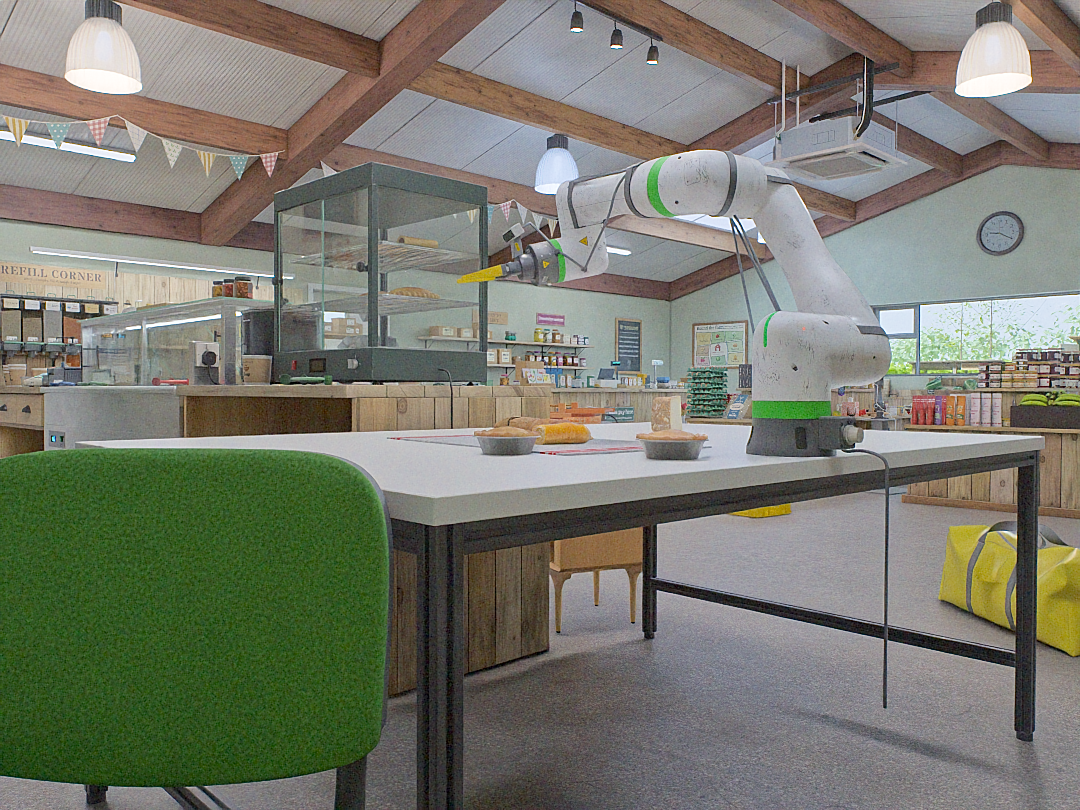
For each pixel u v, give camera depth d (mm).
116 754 863
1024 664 2217
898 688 2602
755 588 3921
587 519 1102
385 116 7691
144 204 8505
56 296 8020
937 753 2135
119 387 3644
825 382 1506
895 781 1980
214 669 878
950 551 3595
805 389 1489
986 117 8958
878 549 4903
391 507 976
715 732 2262
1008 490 6464
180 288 8816
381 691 836
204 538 917
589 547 3126
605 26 6940
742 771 2030
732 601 2861
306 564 890
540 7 6550
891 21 6933
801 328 1493
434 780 939
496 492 975
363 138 8001
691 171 1680
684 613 3476
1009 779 1992
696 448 1423
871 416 8519
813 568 4370
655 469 1243
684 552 4795
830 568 4371
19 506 917
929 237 11537
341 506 897
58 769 859
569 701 2485
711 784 1963
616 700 2495
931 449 1751
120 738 866
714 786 1953
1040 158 10361
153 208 8573
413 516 945
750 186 1722
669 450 1410
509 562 2808
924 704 2470
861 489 1575
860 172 8388
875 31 7145
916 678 2694
